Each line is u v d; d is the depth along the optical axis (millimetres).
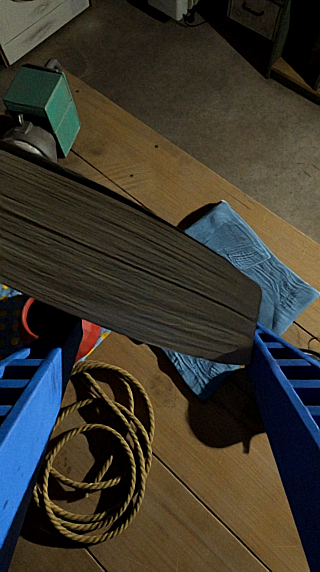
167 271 117
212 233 648
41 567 498
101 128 751
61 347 116
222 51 1903
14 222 115
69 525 506
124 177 708
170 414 558
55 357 109
